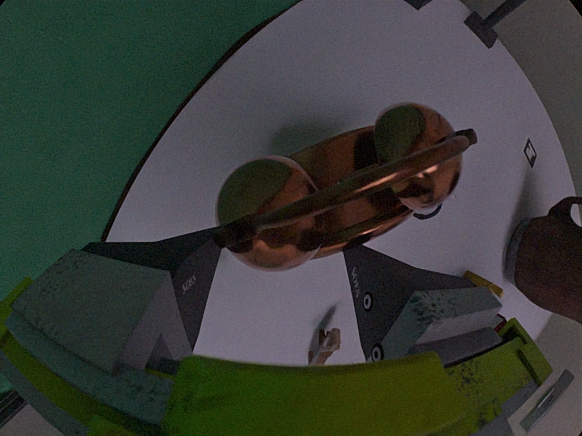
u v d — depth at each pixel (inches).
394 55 6.96
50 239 5.41
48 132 3.16
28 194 3.44
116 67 3.92
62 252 6.52
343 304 8.73
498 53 5.92
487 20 4.59
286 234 2.65
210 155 8.18
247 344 9.36
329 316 8.85
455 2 5.58
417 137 2.37
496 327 5.27
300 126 7.80
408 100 7.27
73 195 5.68
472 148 7.28
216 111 7.89
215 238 2.48
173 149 8.23
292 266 3.08
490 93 6.62
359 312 3.15
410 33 6.62
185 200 8.52
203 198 8.46
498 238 7.75
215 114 7.92
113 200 8.38
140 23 3.30
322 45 7.16
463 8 5.59
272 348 9.30
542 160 6.68
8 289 3.27
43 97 2.32
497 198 7.48
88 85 3.50
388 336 2.22
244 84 7.65
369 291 2.95
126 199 8.73
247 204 2.62
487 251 7.90
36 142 2.91
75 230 6.83
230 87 7.70
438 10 6.00
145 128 7.16
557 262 4.04
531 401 9.40
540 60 6.75
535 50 6.43
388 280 2.49
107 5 1.99
